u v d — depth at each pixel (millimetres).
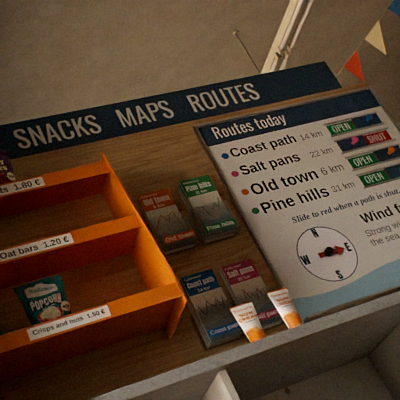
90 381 2106
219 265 2388
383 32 6063
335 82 2941
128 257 2337
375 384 2290
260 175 2597
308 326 1899
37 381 2077
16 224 2320
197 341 2234
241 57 5557
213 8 5008
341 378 2278
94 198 2427
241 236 2463
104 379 2117
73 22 4599
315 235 2509
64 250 2166
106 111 2637
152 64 5208
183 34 5091
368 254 2511
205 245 2417
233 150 2632
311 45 5798
